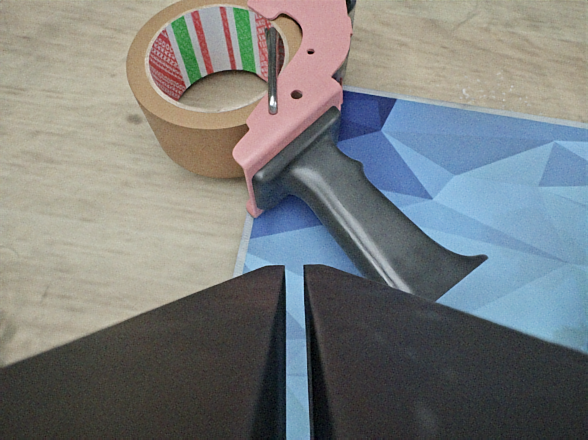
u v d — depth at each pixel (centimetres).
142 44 23.3
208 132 21.1
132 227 25.0
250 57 27.6
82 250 24.3
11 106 27.8
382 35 31.6
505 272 24.5
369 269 19.6
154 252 24.5
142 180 26.2
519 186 26.7
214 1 24.6
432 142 27.7
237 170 24.6
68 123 27.5
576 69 31.2
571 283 24.4
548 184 26.9
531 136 28.2
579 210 26.3
